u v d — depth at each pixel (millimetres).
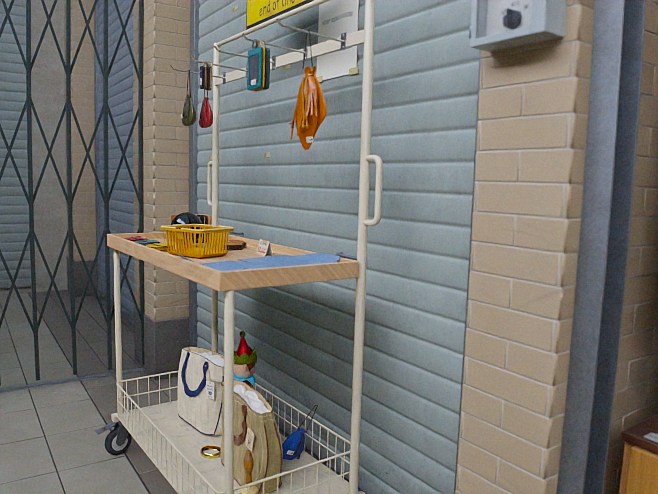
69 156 2559
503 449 1125
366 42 1347
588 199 1003
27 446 2001
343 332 1727
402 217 1482
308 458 1686
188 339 2812
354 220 1656
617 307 1042
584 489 1109
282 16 1656
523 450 1085
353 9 1608
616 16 941
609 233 1049
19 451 1961
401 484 1525
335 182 1729
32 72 4499
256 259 1516
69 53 2508
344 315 1724
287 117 1956
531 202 1049
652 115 1132
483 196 1144
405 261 1476
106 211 2682
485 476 1167
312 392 1898
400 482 1528
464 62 1285
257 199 2171
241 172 2279
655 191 1172
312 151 1829
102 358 3033
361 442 1685
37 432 2117
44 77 4555
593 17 976
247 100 2209
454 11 1295
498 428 1137
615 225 1039
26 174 4537
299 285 1933
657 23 1110
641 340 1210
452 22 1302
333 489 1516
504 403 1120
